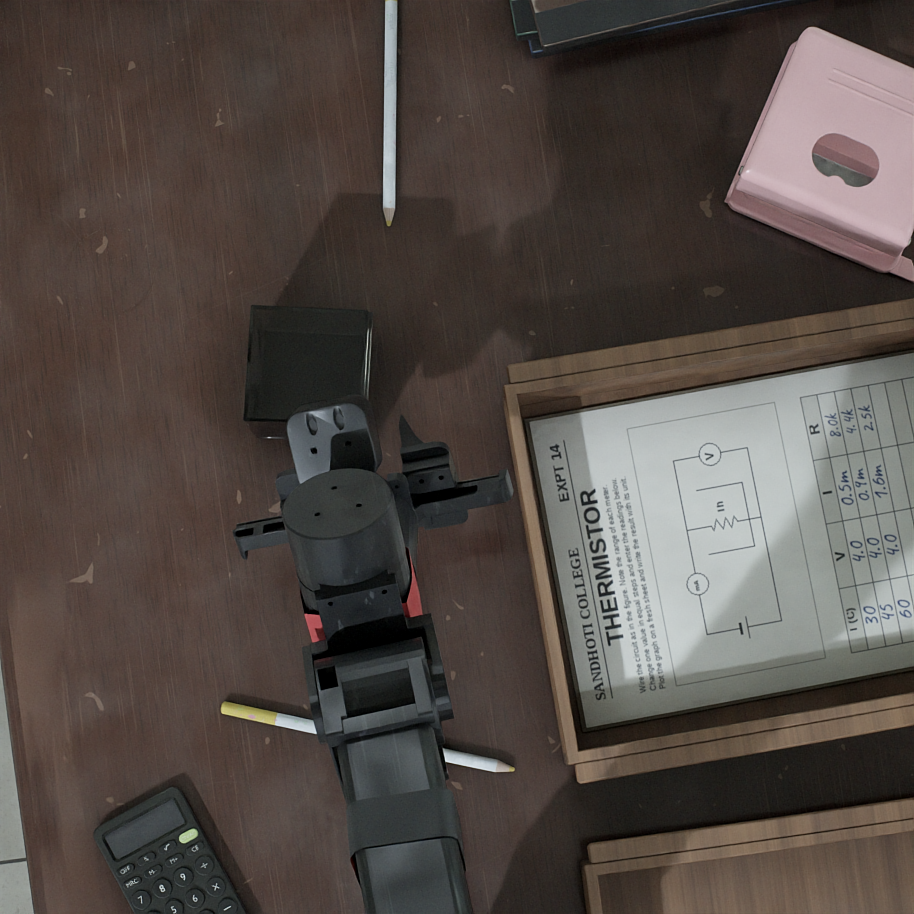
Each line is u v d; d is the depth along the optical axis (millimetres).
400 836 1098
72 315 1498
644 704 1448
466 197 1506
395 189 1508
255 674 1462
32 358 1494
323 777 1452
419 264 1500
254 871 1444
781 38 1520
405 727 1148
